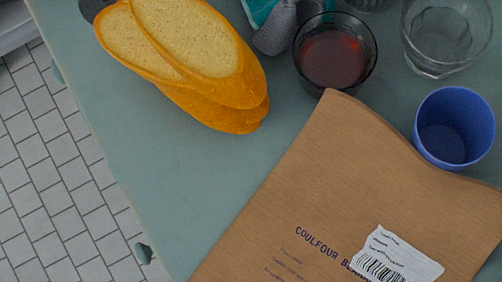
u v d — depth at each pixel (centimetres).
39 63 185.1
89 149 180.4
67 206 177.4
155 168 95.4
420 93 97.4
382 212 93.2
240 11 99.9
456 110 91.8
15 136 181.1
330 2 99.0
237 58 85.9
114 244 175.5
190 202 94.5
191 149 95.9
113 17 88.9
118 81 97.9
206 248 93.2
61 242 175.6
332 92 89.3
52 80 184.1
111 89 97.7
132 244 175.5
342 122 92.1
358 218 93.4
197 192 94.8
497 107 97.0
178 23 86.6
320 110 92.7
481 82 97.7
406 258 92.4
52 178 178.9
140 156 95.8
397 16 99.7
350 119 91.2
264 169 95.4
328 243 92.9
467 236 91.5
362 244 92.7
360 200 93.7
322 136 94.0
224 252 92.7
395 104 97.1
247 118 92.0
